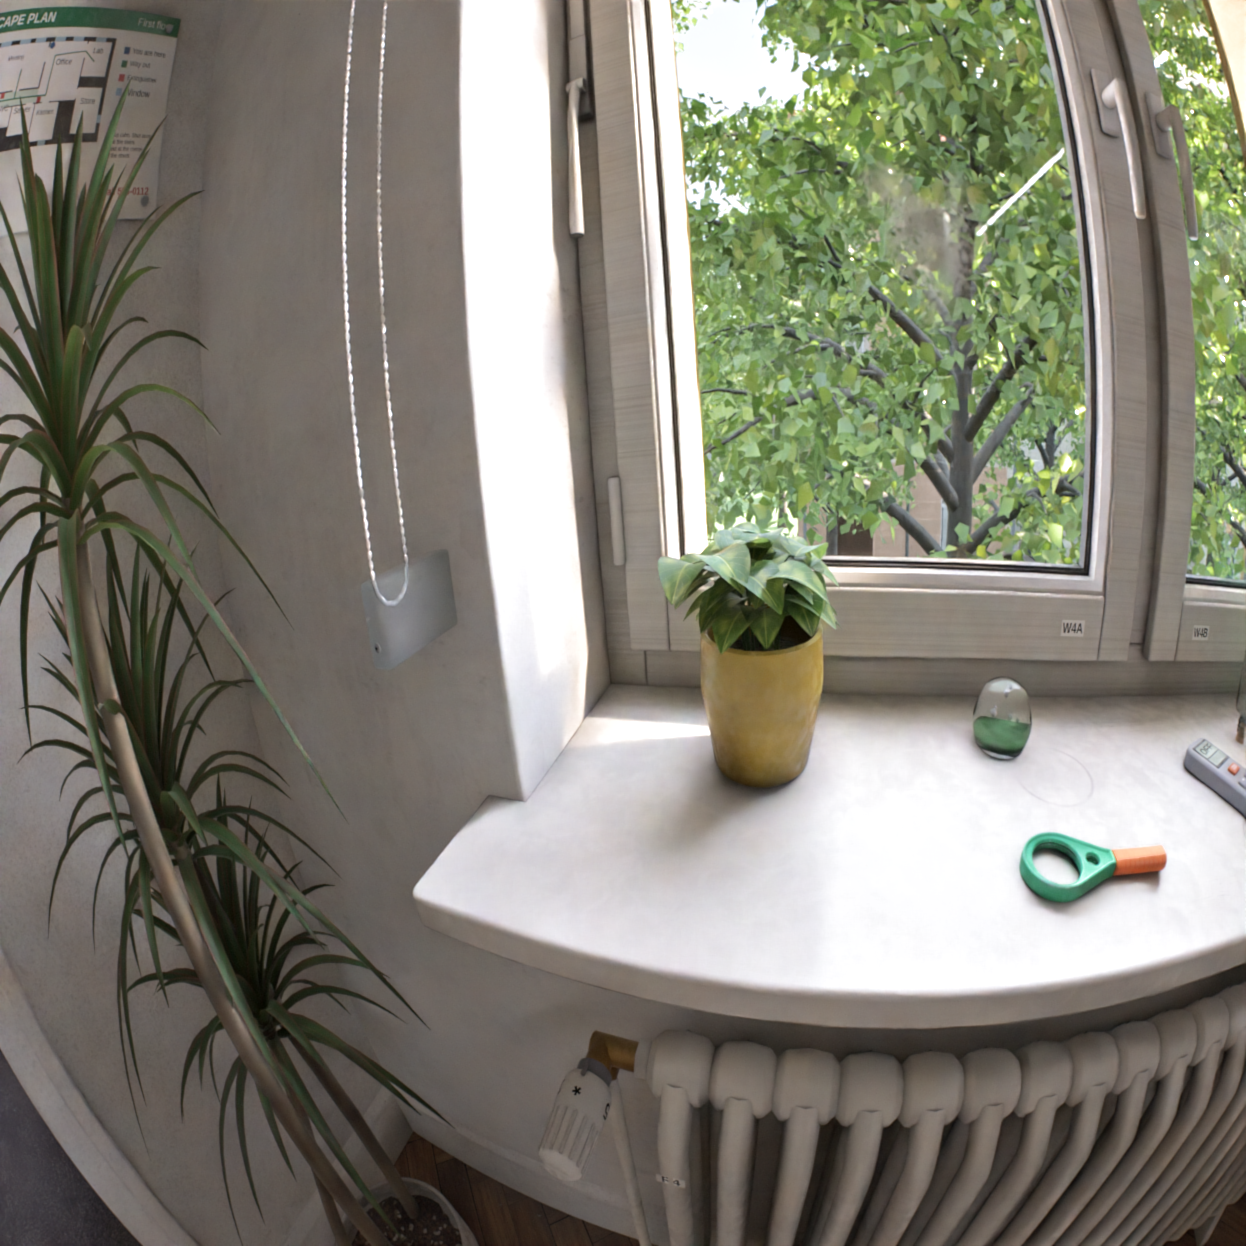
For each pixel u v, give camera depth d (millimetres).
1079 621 485
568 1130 356
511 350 460
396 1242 543
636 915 365
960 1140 347
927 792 436
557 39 481
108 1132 263
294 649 572
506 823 468
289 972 423
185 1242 306
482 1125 778
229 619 612
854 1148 342
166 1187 326
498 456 450
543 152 484
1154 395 399
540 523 530
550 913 371
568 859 422
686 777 510
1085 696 520
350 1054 406
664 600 640
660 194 542
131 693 266
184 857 327
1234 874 222
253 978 376
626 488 617
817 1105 360
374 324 418
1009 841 358
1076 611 484
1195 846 269
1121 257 359
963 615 533
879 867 371
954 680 575
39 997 220
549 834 451
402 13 322
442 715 508
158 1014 413
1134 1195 259
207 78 386
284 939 678
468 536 443
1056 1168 285
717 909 362
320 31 343
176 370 479
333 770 605
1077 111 336
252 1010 391
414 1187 635
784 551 453
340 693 558
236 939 357
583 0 467
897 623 561
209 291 483
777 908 355
